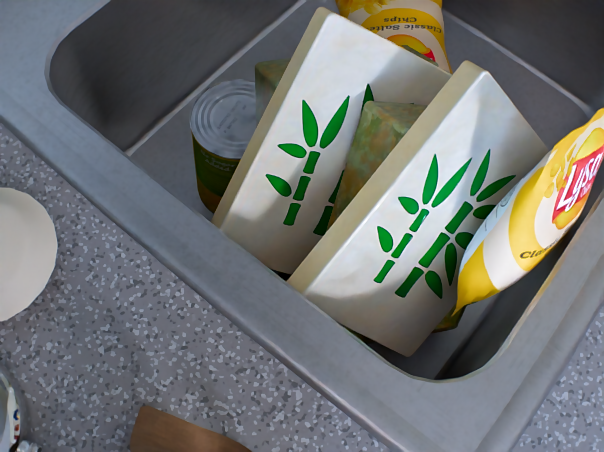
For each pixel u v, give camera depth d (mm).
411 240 467
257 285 427
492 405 402
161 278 428
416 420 396
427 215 462
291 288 430
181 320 417
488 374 410
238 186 489
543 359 415
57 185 452
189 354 409
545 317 428
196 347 411
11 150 462
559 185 406
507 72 735
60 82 522
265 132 476
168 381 401
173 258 430
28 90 482
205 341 413
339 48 461
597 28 651
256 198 494
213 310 421
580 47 680
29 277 407
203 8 632
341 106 484
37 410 388
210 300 422
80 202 448
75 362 402
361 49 467
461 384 407
